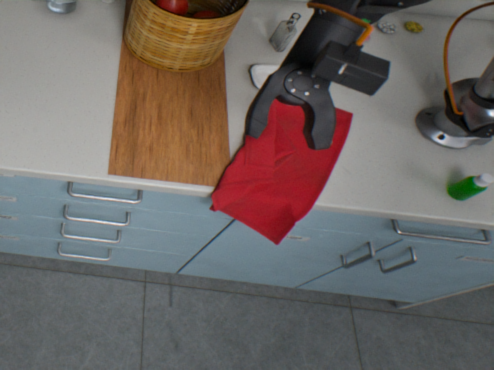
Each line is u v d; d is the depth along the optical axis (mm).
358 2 707
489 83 933
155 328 1649
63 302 1689
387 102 1150
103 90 1150
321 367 1594
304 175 1033
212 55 1156
